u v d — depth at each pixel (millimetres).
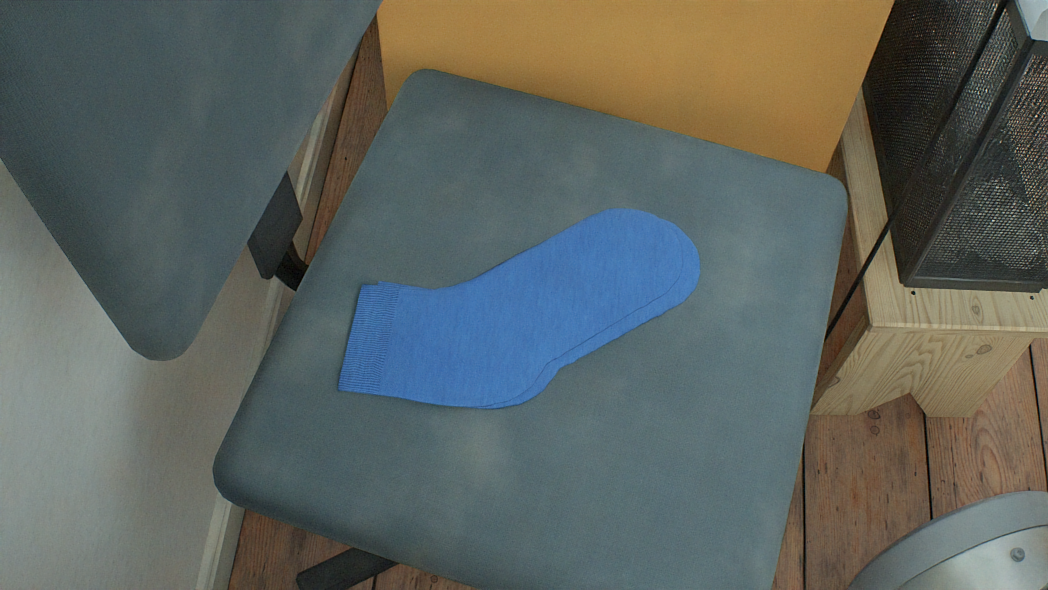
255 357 1265
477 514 760
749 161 934
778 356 831
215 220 663
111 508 866
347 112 1566
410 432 793
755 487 773
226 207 673
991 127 828
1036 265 1037
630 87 1055
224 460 781
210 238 662
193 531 1095
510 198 908
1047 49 728
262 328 1286
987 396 1264
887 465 1282
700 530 755
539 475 776
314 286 860
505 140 941
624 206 905
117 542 884
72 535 789
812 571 1211
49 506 745
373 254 876
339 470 776
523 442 790
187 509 1070
